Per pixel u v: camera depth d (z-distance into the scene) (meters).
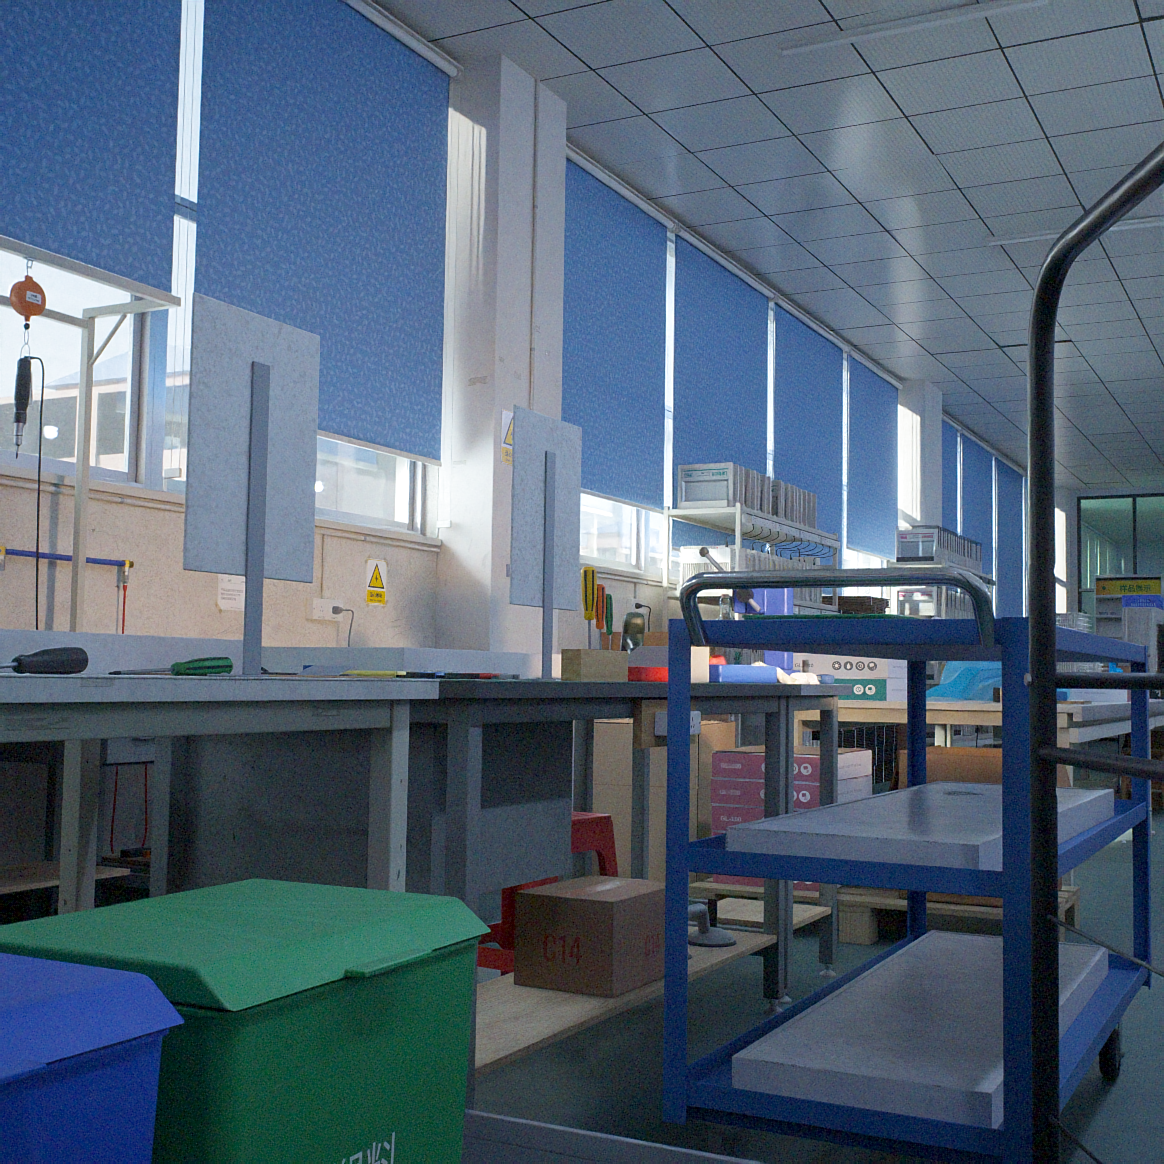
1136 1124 2.577
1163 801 8.659
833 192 8.546
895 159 7.988
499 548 6.609
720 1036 3.166
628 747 5.188
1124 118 7.364
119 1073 0.910
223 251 5.344
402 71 6.410
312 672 2.116
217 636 5.358
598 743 5.225
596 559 8.404
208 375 1.659
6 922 4.448
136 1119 0.924
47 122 4.615
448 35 6.532
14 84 4.501
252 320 1.729
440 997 1.247
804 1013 2.294
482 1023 2.480
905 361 12.997
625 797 5.178
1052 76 6.868
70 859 2.279
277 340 1.769
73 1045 0.876
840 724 5.903
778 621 1.972
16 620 4.539
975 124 7.471
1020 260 9.853
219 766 2.460
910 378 13.728
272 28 5.618
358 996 1.133
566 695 2.405
